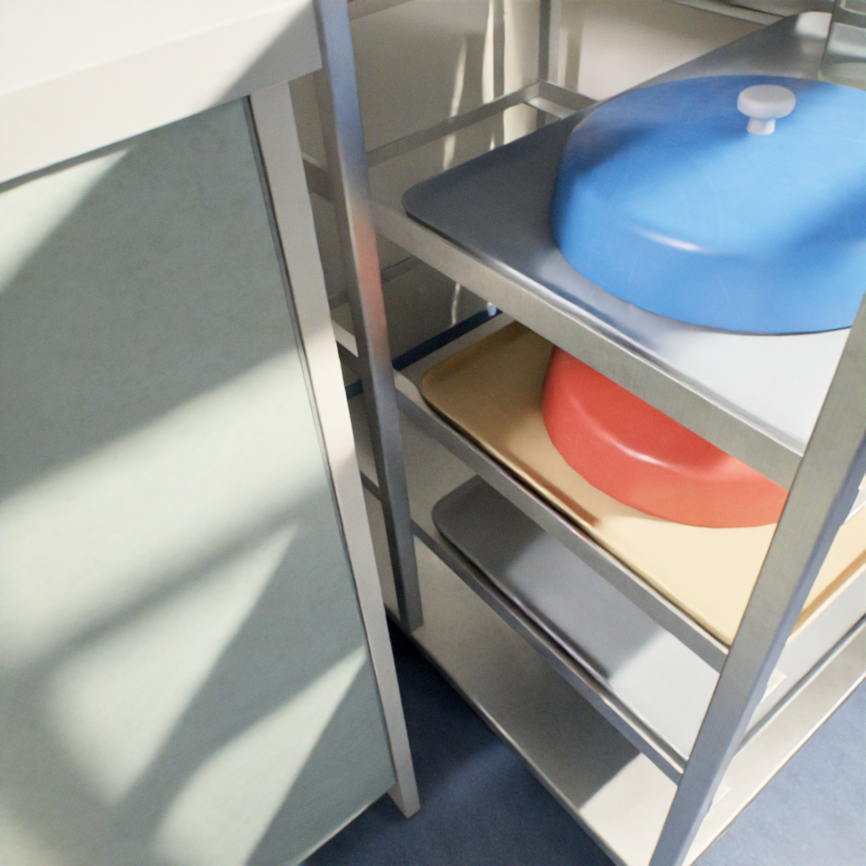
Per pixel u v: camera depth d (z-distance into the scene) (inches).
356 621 25.80
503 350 30.24
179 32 12.02
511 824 37.52
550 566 31.76
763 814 37.08
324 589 23.72
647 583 22.71
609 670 28.46
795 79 23.55
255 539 20.59
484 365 29.70
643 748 26.18
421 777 39.34
